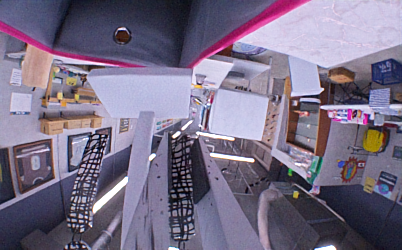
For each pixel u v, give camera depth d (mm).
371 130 2230
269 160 5573
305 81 1618
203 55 146
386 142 1900
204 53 144
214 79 1163
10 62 883
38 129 1398
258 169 6702
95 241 1239
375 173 2135
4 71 834
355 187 2603
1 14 64
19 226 902
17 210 941
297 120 3801
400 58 855
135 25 235
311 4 254
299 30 372
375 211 1793
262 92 5606
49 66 226
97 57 219
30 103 1241
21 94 1097
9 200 847
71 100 1749
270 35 454
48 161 1568
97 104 2513
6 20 73
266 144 6720
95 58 218
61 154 1842
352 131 2488
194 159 71
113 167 3600
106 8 207
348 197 2717
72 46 193
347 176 2515
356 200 2431
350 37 298
